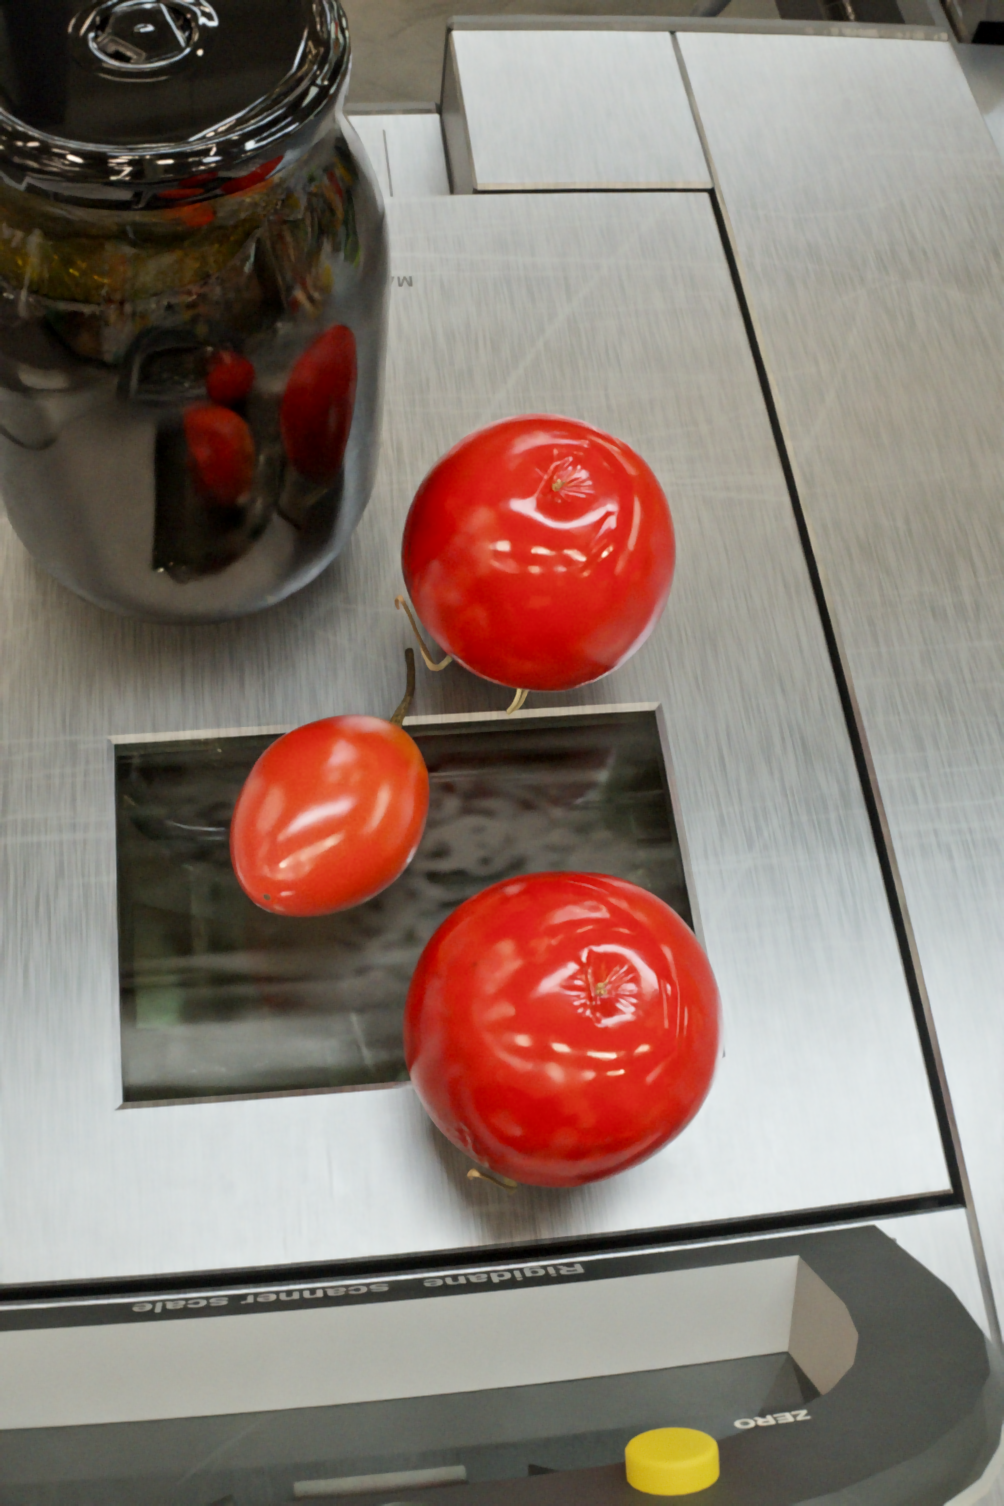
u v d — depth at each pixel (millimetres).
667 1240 388
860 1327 309
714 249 519
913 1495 242
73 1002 385
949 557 469
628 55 562
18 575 439
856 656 450
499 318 496
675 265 514
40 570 440
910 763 435
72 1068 377
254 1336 339
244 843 362
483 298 500
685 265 514
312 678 431
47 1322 340
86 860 402
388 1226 367
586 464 379
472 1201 371
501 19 563
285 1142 374
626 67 559
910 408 494
